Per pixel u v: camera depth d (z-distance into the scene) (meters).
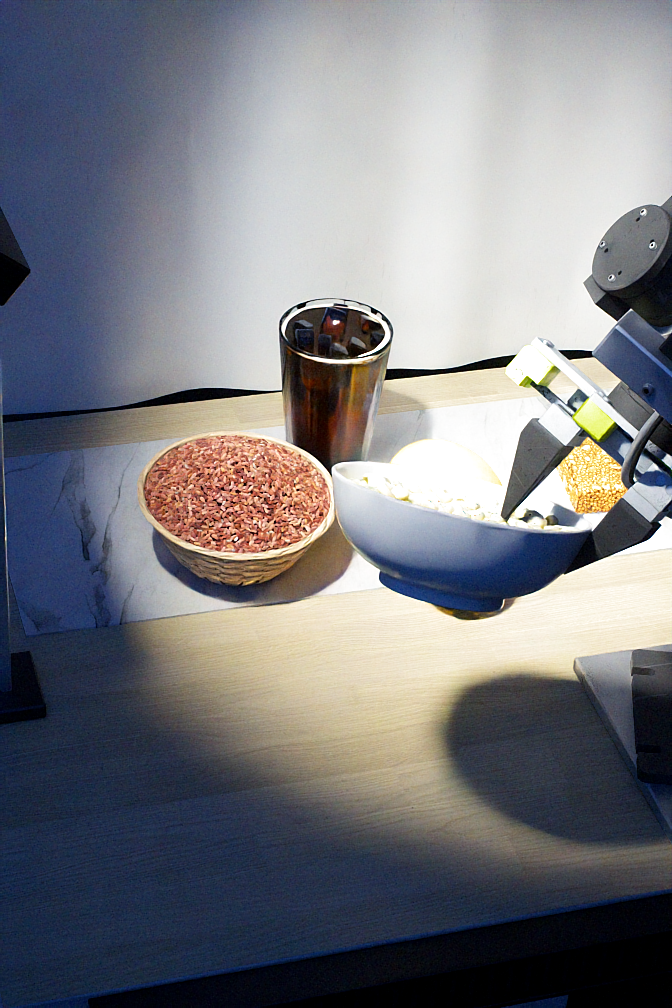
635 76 1.780
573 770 1.503
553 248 1.866
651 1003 2.029
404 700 1.550
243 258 1.777
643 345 1.189
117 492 1.721
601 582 1.671
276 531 1.594
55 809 1.443
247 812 1.452
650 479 1.312
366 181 1.768
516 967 1.376
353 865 1.419
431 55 1.720
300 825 1.445
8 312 1.744
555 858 1.435
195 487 1.604
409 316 1.862
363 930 1.375
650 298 1.261
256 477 1.598
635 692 1.539
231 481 1.598
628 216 1.281
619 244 1.274
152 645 1.581
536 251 1.863
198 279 1.784
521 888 1.412
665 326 1.282
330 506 1.627
